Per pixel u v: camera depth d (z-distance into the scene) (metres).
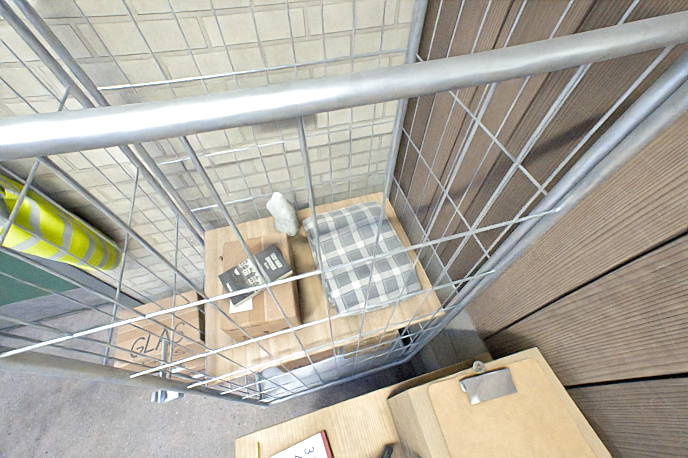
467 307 0.888
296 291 0.878
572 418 0.492
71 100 0.689
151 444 1.454
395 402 0.649
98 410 1.539
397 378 1.609
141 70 0.674
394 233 0.957
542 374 0.526
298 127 0.191
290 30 0.629
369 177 1.199
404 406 0.567
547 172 0.509
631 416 0.483
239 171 0.984
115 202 0.948
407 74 0.177
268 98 0.163
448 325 1.052
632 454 0.501
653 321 0.415
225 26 0.649
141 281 1.344
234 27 0.654
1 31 0.576
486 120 0.620
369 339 1.273
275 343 0.838
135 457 1.429
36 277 1.487
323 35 0.654
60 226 0.820
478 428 0.480
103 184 0.884
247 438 0.722
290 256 0.877
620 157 0.341
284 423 0.738
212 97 0.160
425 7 0.642
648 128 0.312
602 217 0.439
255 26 0.605
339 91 0.171
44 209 0.772
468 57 0.184
